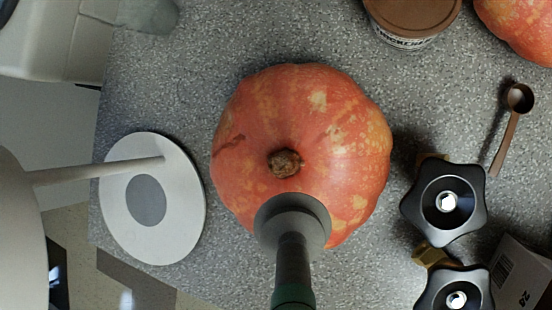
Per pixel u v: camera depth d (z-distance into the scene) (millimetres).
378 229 340
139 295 1639
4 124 761
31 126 861
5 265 149
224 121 290
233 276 400
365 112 257
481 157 300
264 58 364
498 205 297
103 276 1722
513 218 292
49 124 930
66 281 1863
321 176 258
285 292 113
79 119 1054
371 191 266
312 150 256
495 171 274
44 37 404
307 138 256
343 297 358
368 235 344
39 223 181
